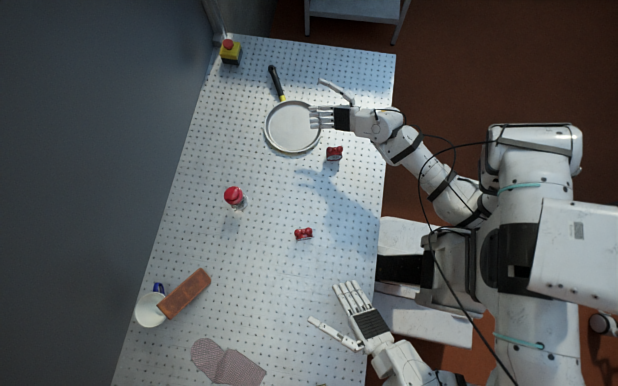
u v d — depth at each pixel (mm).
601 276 316
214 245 961
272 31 2132
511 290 437
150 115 842
